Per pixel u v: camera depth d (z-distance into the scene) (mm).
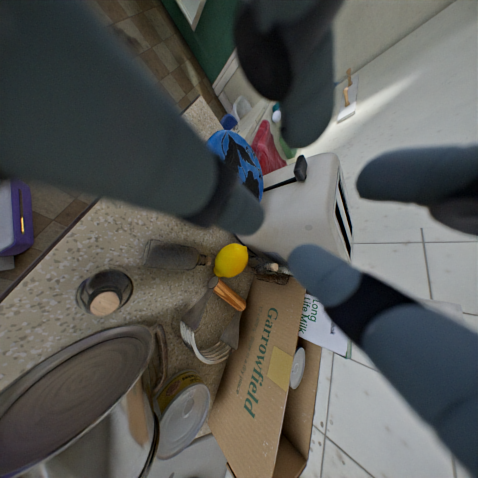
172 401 188
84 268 157
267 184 263
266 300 307
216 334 282
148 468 135
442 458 201
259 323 292
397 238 365
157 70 1024
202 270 261
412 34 784
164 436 182
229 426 237
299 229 205
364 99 764
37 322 135
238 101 1244
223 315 295
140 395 124
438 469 199
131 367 128
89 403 103
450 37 597
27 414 99
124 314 181
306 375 324
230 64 1180
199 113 261
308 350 344
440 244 310
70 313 150
